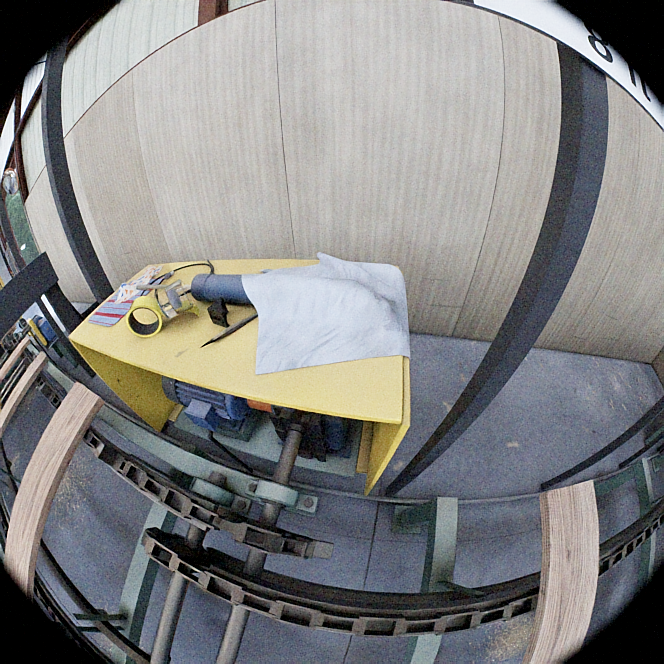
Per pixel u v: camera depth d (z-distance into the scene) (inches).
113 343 14.45
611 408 39.56
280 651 13.71
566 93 2.25
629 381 43.92
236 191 50.41
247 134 39.76
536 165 30.24
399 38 19.44
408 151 37.90
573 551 5.73
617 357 52.75
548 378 53.32
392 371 12.00
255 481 18.60
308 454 25.56
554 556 6.28
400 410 10.27
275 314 15.69
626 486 20.12
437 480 38.74
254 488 17.86
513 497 31.36
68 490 27.88
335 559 29.05
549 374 54.33
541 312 7.89
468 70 21.05
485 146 32.16
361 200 47.76
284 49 24.03
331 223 53.03
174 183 49.57
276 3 13.30
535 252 7.38
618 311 42.08
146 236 63.57
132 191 51.38
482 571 22.75
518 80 17.97
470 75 21.80
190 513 12.01
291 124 37.57
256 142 41.12
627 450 27.32
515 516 29.24
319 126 37.34
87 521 24.22
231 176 47.62
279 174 46.30
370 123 35.28
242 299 15.98
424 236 50.26
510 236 43.75
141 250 68.23
